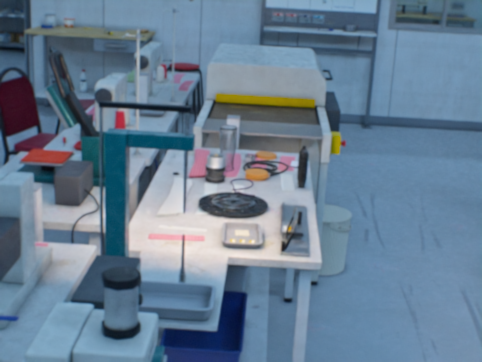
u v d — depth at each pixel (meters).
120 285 1.345
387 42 8.083
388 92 8.237
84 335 1.386
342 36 8.084
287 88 4.772
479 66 8.117
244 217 3.045
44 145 5.088
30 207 2.329
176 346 3.197
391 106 8.280
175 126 6.342
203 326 2.079
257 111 4.632
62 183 3.056
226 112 4.563
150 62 5.312
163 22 8.118
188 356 2.970
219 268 2.437
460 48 8.071
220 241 2.812
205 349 2.957
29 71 8.319
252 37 8.126
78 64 8.286
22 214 2.257
